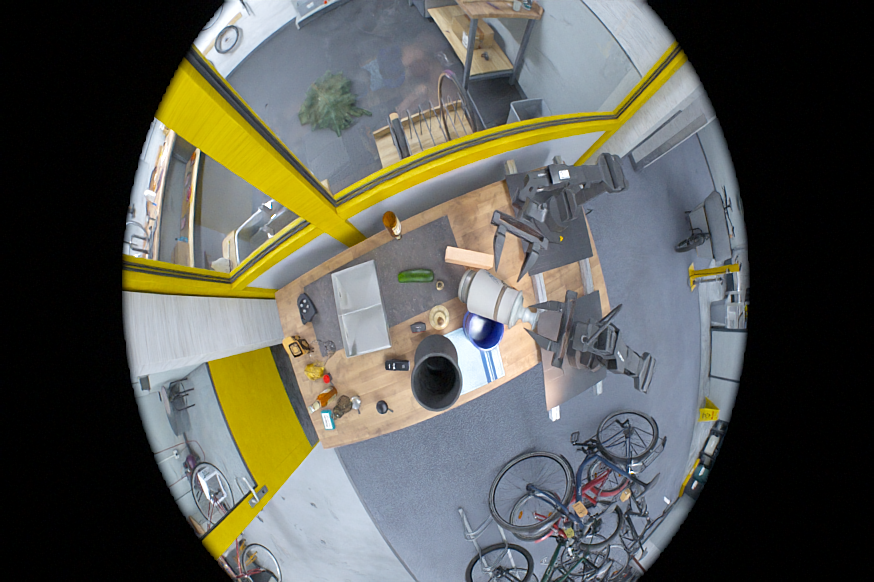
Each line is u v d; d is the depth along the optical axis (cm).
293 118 185.1
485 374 95.9
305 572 159.7
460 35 161.3
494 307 53.5
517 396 174.3
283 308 97.2
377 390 95.9
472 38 123.1
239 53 169.6
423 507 169.4
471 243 98.5
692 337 175.3
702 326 175.8
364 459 171.5
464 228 98.8
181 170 156.9
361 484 170.2
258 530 162.1
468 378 95.8
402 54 188.1
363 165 182.0
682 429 168.5
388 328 96.5
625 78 69.8
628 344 175.7
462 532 167.7
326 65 188.4
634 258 179.4
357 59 188.2
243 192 181.8
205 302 67.0
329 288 97.4
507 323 53.4
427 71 186.8
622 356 43.3
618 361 42.6
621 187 50.1
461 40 165.2
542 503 168.8
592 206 181.3
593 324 44.2
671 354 174.7
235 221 180.5
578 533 74.8
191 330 54.3
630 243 180.1
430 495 170.1
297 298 97.4
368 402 95.6
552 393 91.2
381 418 95.3
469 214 99.1
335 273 93.7
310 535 165.2
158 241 93.1
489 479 170.8
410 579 163.2
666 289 178.2
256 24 147.4
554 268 93.5
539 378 174.9
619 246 179.8
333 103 175.7
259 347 118.3
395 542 166.7
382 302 95.1
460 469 171.4
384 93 185.5
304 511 167.2
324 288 97.3
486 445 172.4
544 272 98.1
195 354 53.7
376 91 185.7
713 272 127.6
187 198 157.5
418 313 97.0
